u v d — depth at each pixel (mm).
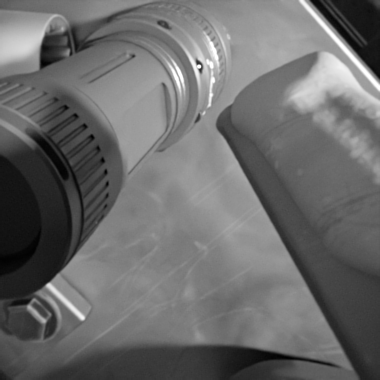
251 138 52
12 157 77
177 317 220
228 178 195
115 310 225
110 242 215
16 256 87
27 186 82
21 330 217
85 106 91
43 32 166
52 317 218
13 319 216
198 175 197
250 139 53
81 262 221
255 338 216
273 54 177
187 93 141
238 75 182
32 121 79
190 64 141
